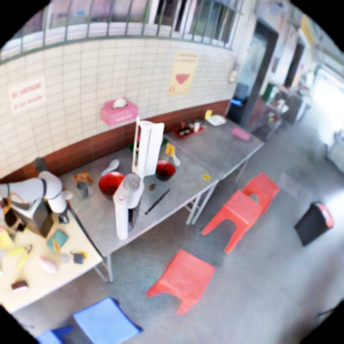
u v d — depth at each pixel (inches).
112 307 33.32
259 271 63.14
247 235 74.83
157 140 36.94
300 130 185.01
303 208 92.73
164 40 39.60
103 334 27.88
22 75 22.22
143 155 38.16
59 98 31.91
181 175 51.28
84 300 45.77
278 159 123.22
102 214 38.62
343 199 110.00
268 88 107.18
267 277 61.33
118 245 34.59
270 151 128.28
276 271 63.44
